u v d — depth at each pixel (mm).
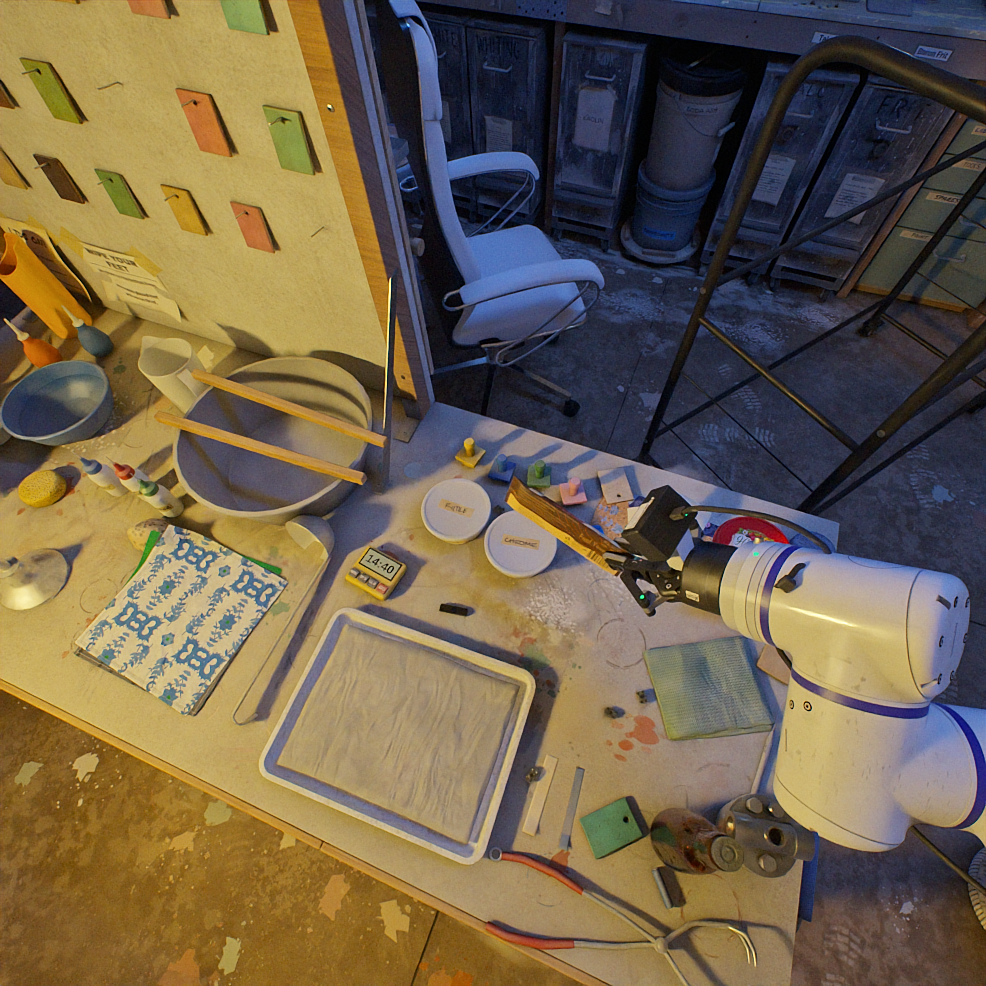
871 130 1740
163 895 1333
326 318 950
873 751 415
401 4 1003
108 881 1350
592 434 1975
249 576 897
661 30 1730
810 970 1234
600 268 2414
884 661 407
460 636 843
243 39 584
